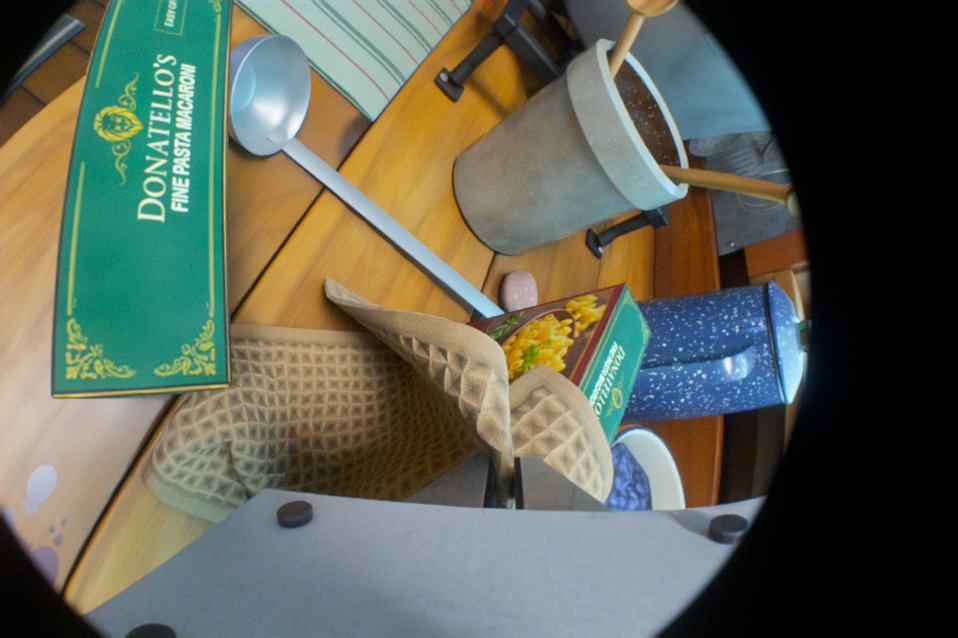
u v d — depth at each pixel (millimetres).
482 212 316
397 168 308
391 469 168
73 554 148
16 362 155
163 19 94
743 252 460
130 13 89
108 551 157
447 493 94
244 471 182
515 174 280
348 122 291
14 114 837
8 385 151
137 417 178
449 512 59
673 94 298
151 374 77
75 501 155
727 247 478
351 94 289
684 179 217
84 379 70
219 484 189
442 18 391
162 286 82
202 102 96
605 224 493
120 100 85
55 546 145
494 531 52
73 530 151
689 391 290
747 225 465
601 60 214
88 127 80
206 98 97
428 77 358
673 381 253
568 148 242
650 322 322
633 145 210
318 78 285
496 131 299
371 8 331
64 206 74
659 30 262
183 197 89
